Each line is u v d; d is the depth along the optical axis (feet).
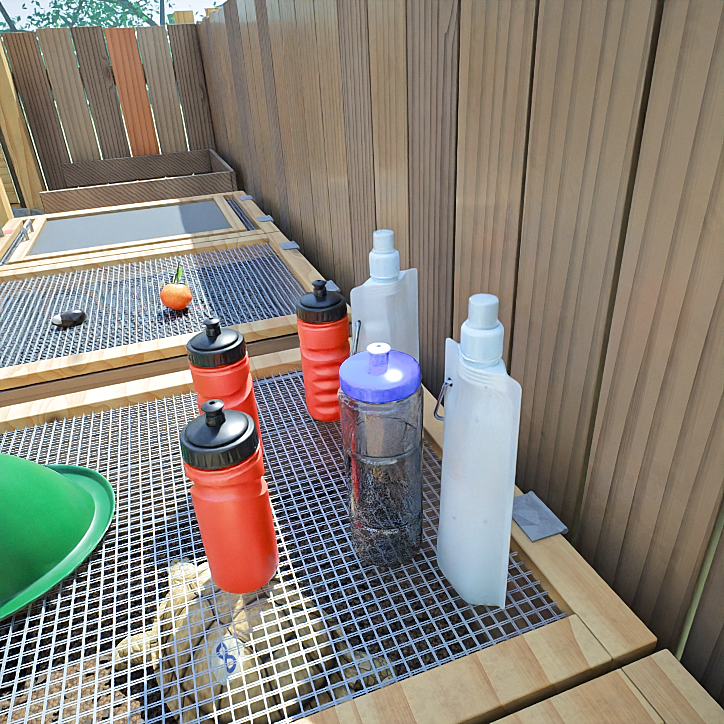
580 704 1.385
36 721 2.370
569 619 1.590
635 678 1.434
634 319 1.572
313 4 3.603
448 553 1.713
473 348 1.389
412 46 2.465
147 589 2.938
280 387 3.175
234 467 1.541
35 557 1.840
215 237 5.285
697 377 1.414
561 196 1.753
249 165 7.186
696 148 1.289
